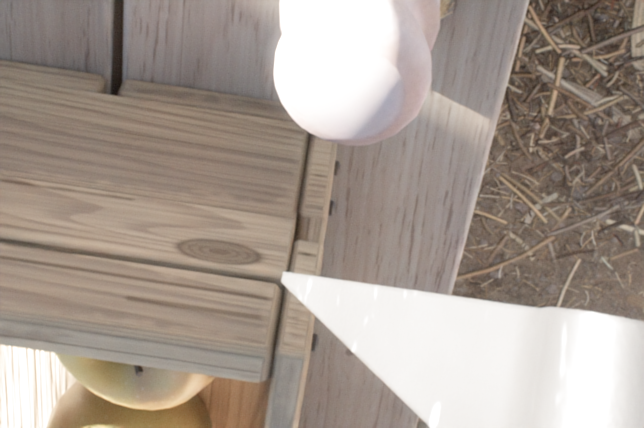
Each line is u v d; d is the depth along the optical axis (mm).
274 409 339
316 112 322
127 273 341
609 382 100
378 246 465
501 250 1364
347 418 530
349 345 146
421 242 462
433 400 128
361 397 521
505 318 121
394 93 317
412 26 319
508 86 1224
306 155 409
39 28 415
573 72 1207
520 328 118
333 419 532
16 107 400
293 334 330
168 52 417
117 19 423
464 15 397
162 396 412
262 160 394
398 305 138
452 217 453
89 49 418
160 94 417
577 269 1372
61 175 374
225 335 326
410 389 133
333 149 406
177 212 366
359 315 145
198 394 511
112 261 345
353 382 515
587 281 1383
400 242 463
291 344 327
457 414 124
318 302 155
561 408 102
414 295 136
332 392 520
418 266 470
